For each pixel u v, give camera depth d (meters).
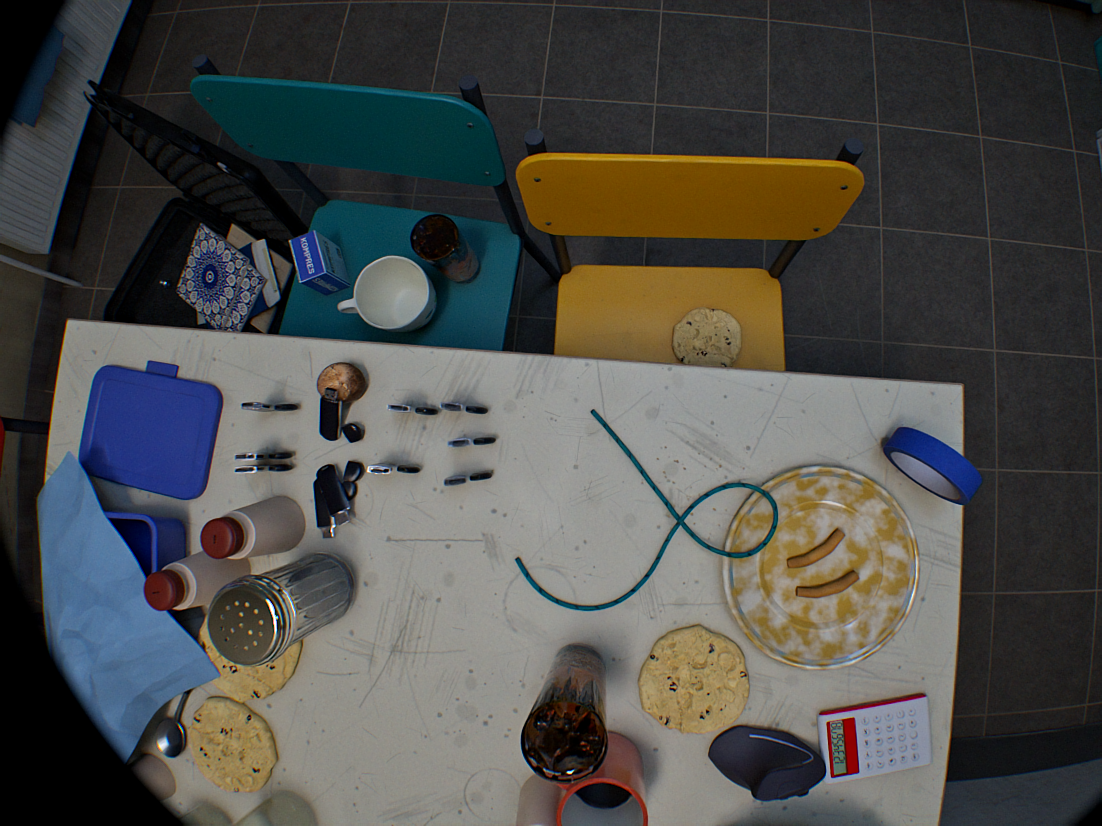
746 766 0.536
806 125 1.487
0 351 1.189
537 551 0.595
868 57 1.527
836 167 0.610
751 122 1.487
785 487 0.594
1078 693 1.244
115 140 1.471
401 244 0.950
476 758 0.558
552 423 0.618
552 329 1.388
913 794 0.553
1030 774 1.025
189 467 0.595
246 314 1.303
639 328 0.930
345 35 1.525
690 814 0.550
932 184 1.464
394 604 0.584
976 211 1.453
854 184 0.640
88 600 0.504
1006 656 1.263
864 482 0.593
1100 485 1.333
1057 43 1.552
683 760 0.560
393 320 0.911
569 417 0.619
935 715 0.568
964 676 1.255
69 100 1.231
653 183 0.647
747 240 1.431
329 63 1.509
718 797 0.553
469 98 0.632
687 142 1.475
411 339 0.923
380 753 0.556
